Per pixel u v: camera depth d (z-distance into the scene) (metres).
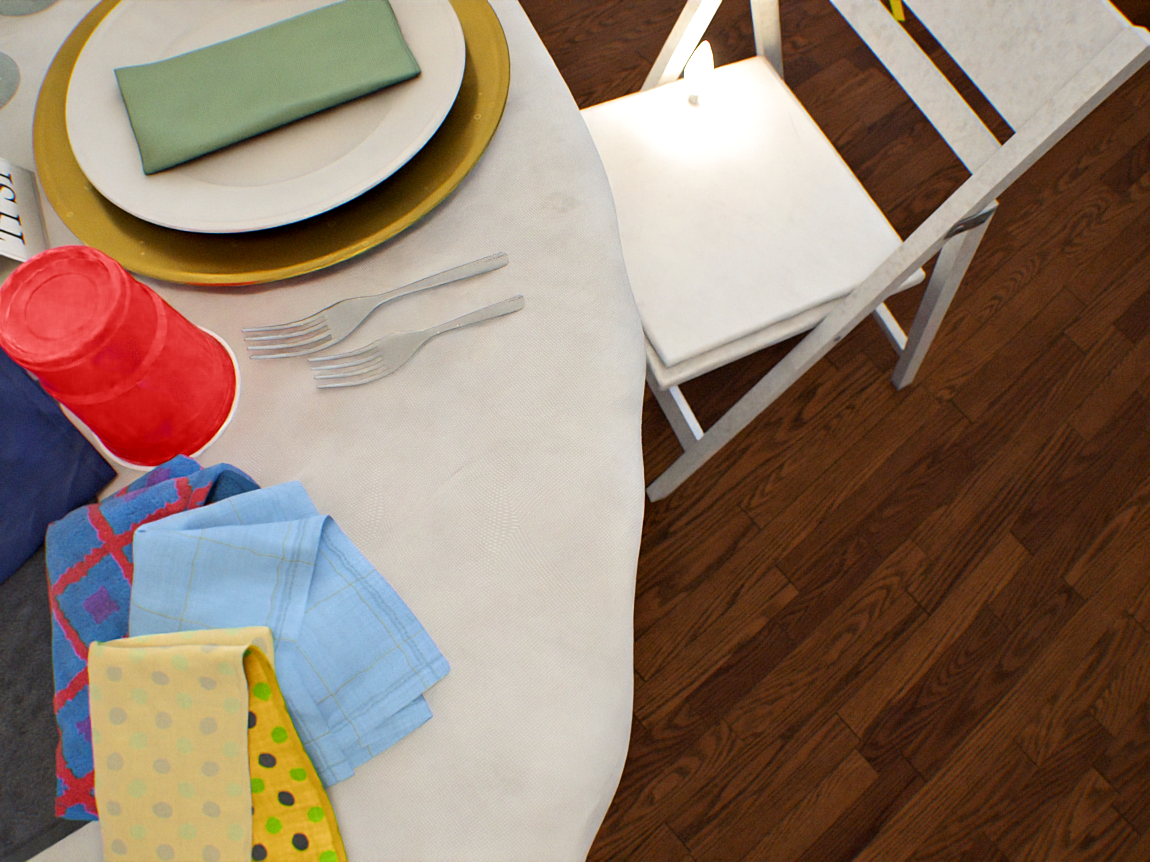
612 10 1.567
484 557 0.387
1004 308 1.340
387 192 0.453
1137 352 1.318
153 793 0.322
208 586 0.346
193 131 0.452
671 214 0.846
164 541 0.336
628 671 0.381
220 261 0.430
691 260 0.826
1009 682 1.111
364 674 0.358
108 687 0.321
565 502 0.393
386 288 0.443
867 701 1.098
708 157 0.877
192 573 0.343
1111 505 1.214
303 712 0.342
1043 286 1.360
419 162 0.462
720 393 1.262
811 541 1.180
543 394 0.417
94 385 0.328
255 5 0.505
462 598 0.380
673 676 1.105
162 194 0.435
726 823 1.036
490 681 0.365
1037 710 1.097
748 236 0.840
